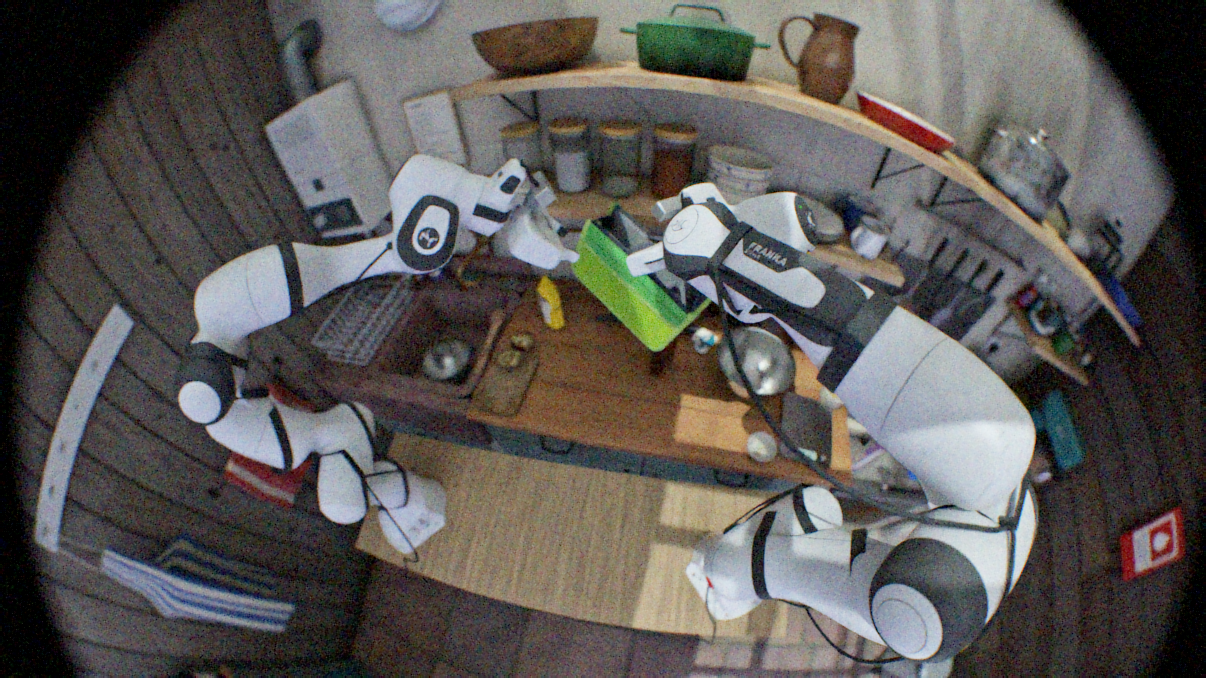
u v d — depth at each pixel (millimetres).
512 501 861
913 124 336
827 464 852
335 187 736
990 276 667
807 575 345
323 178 699
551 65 447
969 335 895
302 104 456
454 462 913
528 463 912
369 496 548
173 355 452
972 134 375
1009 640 624
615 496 867
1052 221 380
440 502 834
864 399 225
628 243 690
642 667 1327
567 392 994
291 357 944
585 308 1159
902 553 180
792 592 369
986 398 144
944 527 171
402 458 916
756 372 1021
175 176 269
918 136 351
